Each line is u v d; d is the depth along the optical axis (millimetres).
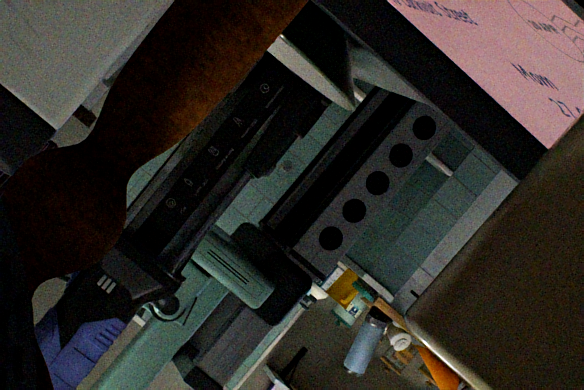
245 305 4398
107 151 199
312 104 1023
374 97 4743
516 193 235
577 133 231
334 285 5825
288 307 4403
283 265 4381
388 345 6380
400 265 5605
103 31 980
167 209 1012
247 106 1019
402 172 4427
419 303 235
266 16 198
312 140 6193
